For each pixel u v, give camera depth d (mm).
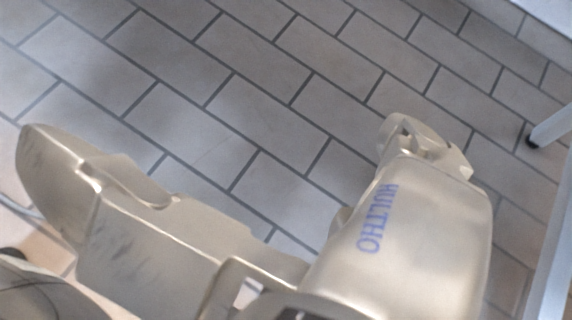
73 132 925
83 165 129
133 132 955
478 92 1233
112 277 122
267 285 117
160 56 1046
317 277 104
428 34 1279
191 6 1125
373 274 103
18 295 190
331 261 107
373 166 1060
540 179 1161
